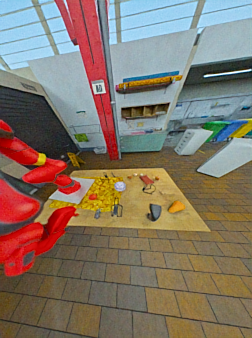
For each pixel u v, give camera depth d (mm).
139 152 2911
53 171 487
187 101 4089
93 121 2492
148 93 1922
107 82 1199
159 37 1348
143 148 2681
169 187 669
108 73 1118
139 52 1471
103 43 938
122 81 1776
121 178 813
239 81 3496
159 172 846
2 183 176
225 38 1336
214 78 3134
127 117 2150
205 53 1456
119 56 1513
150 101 2045
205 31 1294
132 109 1999
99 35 874
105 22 838
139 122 2469
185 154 2425
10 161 1249
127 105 2129
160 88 1846
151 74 1680
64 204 614
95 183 784
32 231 218
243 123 2577
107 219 500
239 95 3857
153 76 1606
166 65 1580
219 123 2569
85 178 862
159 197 599
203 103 4151
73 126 2473
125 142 2513
